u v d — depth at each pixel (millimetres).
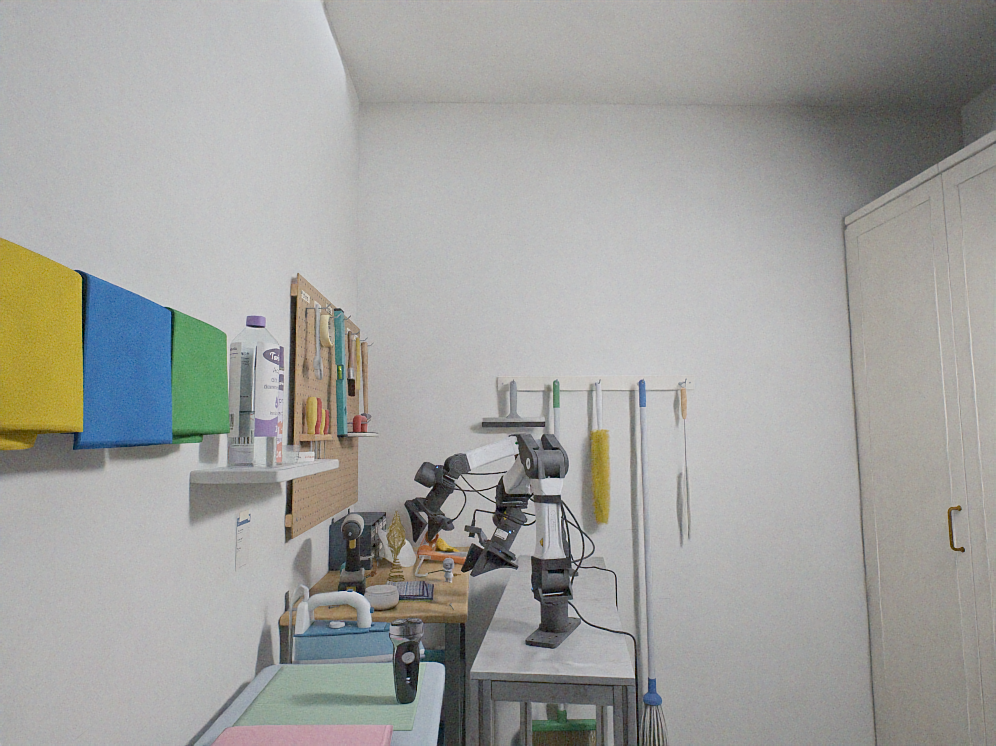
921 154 2649
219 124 1169
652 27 2137
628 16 2080
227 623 1196
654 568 2453
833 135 2646
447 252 2551
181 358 859
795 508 2491
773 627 2444
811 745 2406
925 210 2101
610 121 2624
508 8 2036
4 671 630
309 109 1809
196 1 1074
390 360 2502
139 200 888
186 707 1025
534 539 2451
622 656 1245
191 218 1051
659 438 2502
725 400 2525
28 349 560
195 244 1066
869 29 2156
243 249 1287
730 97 2587
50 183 702
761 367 2542
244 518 1281
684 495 2435
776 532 2480
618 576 2446
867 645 2448
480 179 2584
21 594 654
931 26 2142
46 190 695
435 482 1897
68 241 733
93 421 663
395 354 2505
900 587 2233
